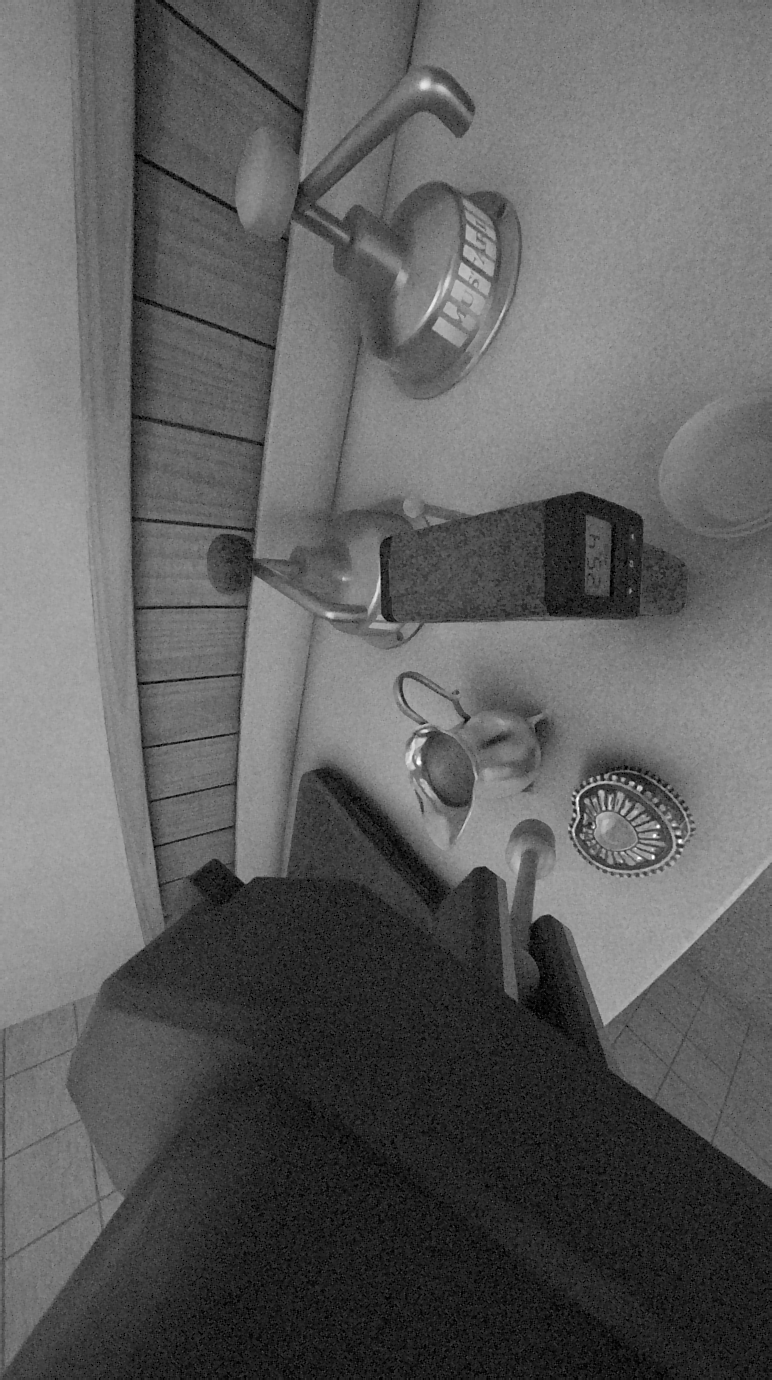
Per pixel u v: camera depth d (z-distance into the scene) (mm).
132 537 381
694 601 204
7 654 368
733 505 182
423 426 340
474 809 356
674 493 202
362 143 160
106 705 433
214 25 229
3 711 388
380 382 375
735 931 873
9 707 390
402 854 448
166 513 388
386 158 312
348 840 499
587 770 268
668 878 230
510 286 250
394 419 368
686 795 219
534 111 217
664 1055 757
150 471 361
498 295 257
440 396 320
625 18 171
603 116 189
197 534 416
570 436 242
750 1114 673
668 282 184
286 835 713
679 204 173
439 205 229
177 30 222
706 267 171
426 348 282
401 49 275
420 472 352
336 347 378
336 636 498
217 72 242
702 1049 777
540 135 217
